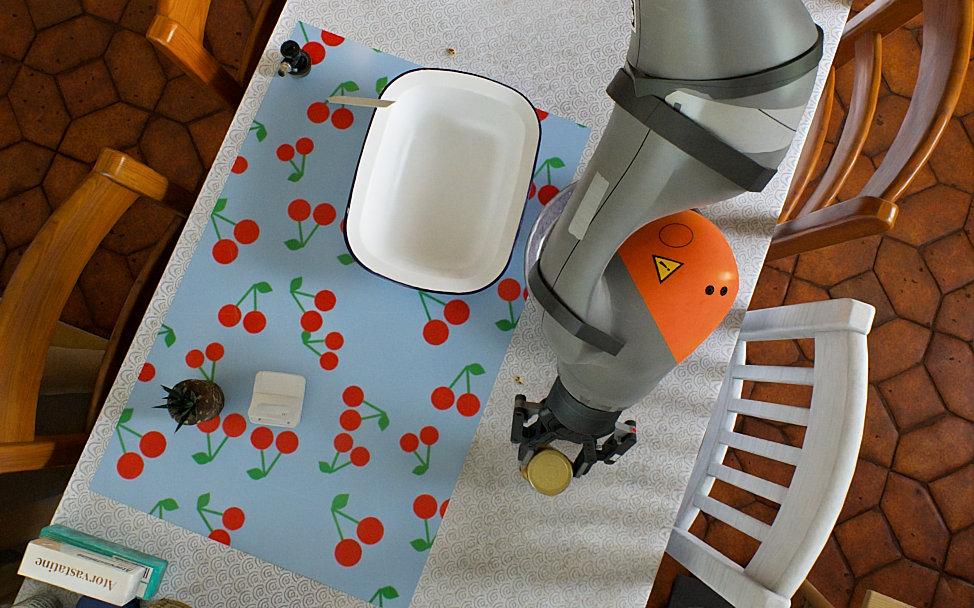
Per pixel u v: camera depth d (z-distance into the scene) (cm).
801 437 172.7
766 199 101.0
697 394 97.4
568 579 94.4
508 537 95.0
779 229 104.8
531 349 98.2
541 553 94.8
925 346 175.7
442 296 99.0
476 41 103.9
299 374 97.5
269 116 102.2
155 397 97.0
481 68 103.4
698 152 54.2
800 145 102.0
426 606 93.8
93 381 149.7
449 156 101.4
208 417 92.6
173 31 94.4
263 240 99.9
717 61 51.3
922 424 173.5
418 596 94.0
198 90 183.1
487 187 100.8
